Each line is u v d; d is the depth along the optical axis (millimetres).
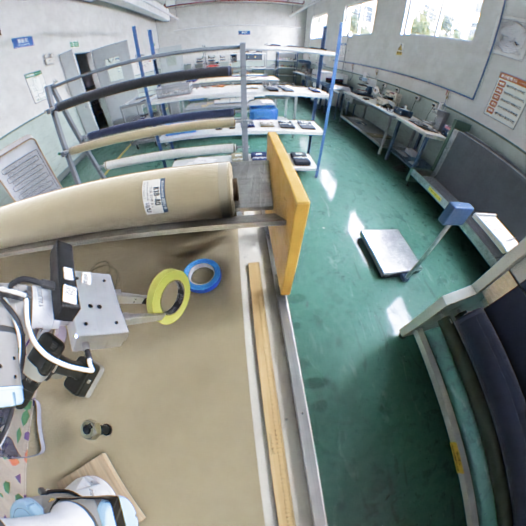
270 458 362
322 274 1718
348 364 1271
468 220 1921
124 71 3408
